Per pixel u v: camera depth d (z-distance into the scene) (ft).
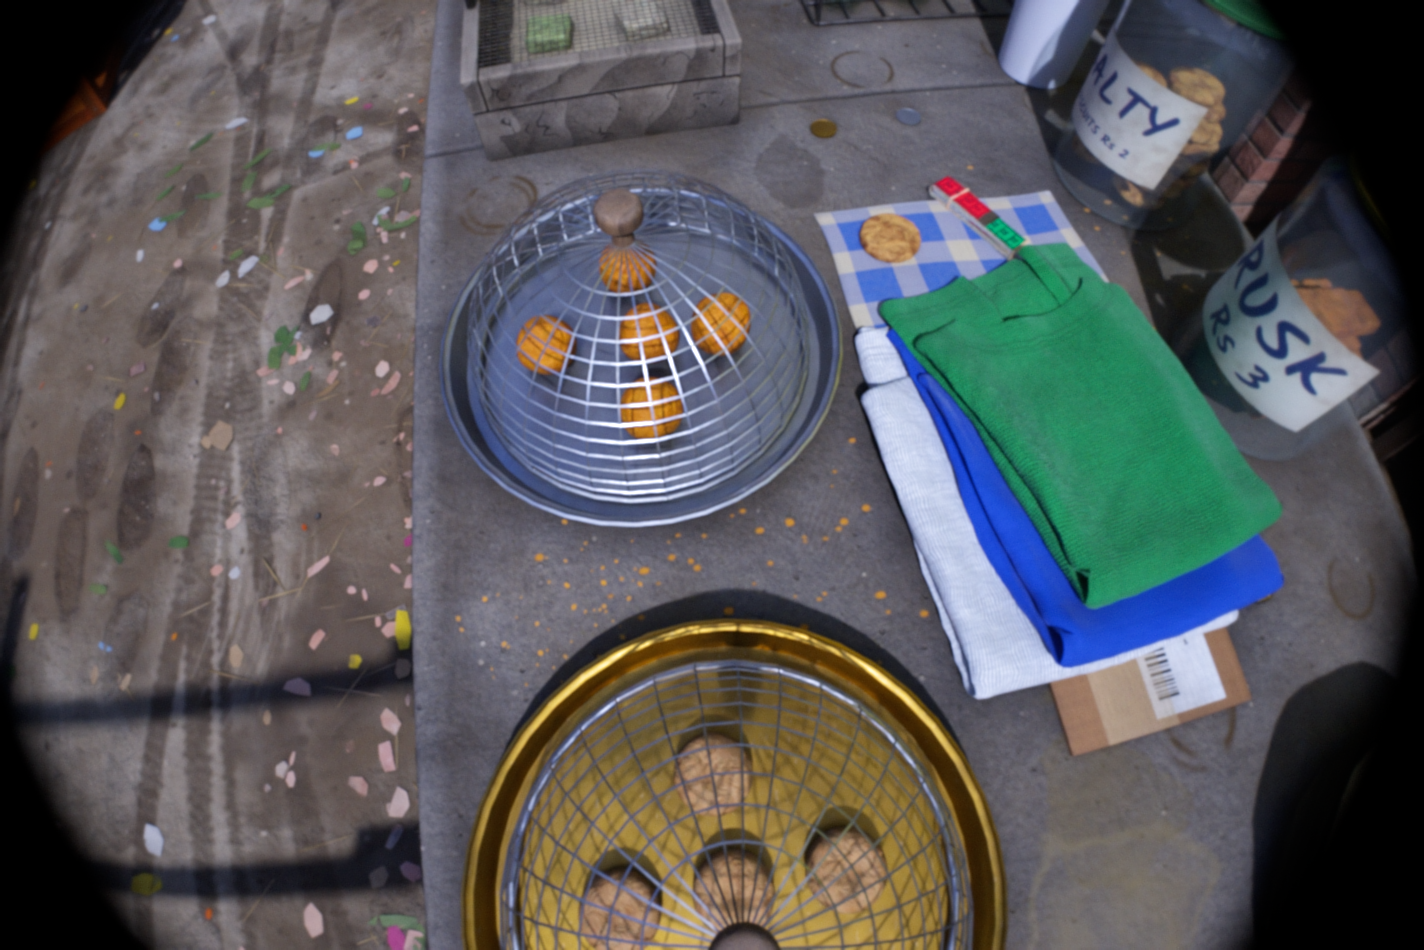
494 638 1.205
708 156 1.712
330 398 4.731
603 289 1.522
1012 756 1.097
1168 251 1.560
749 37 1.938
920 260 1.547
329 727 3.773
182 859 3.430
